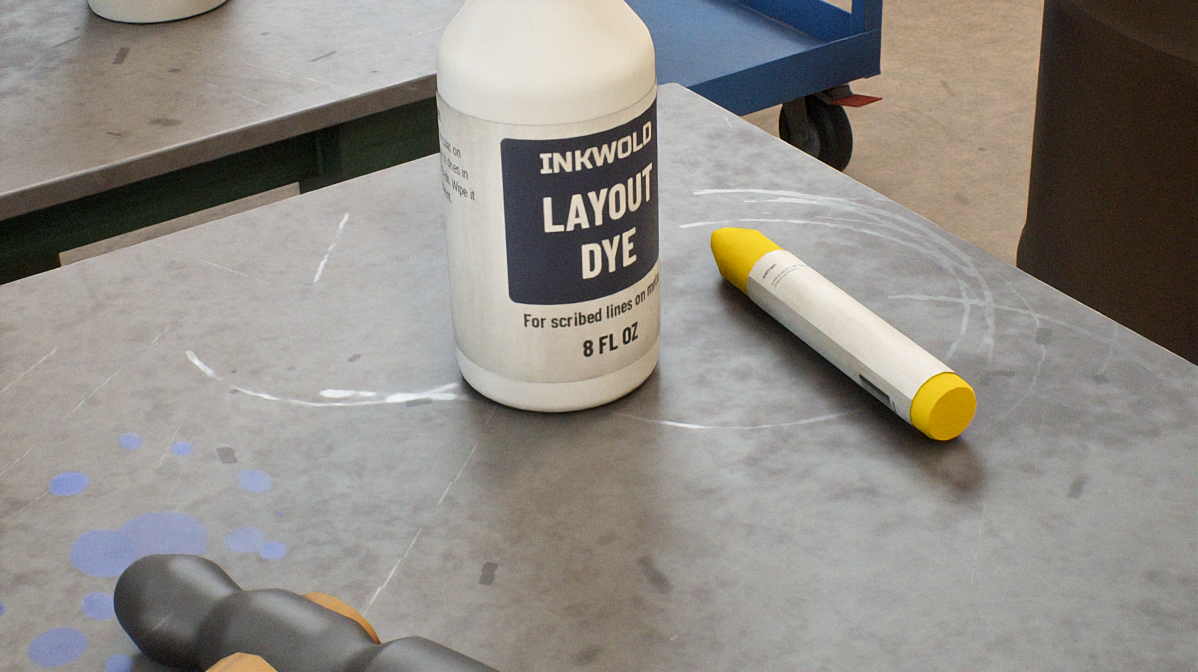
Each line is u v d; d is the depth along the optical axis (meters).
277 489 0.483
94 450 0.502
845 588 0.438
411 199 0.624
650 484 0.477
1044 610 0.427
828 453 0.485
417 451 0.495
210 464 0.494
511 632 0.429
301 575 0.451
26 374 0.538
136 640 0.416
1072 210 1.588
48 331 0.559
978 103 2.778
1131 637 0.418
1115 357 0.519
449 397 0.517
